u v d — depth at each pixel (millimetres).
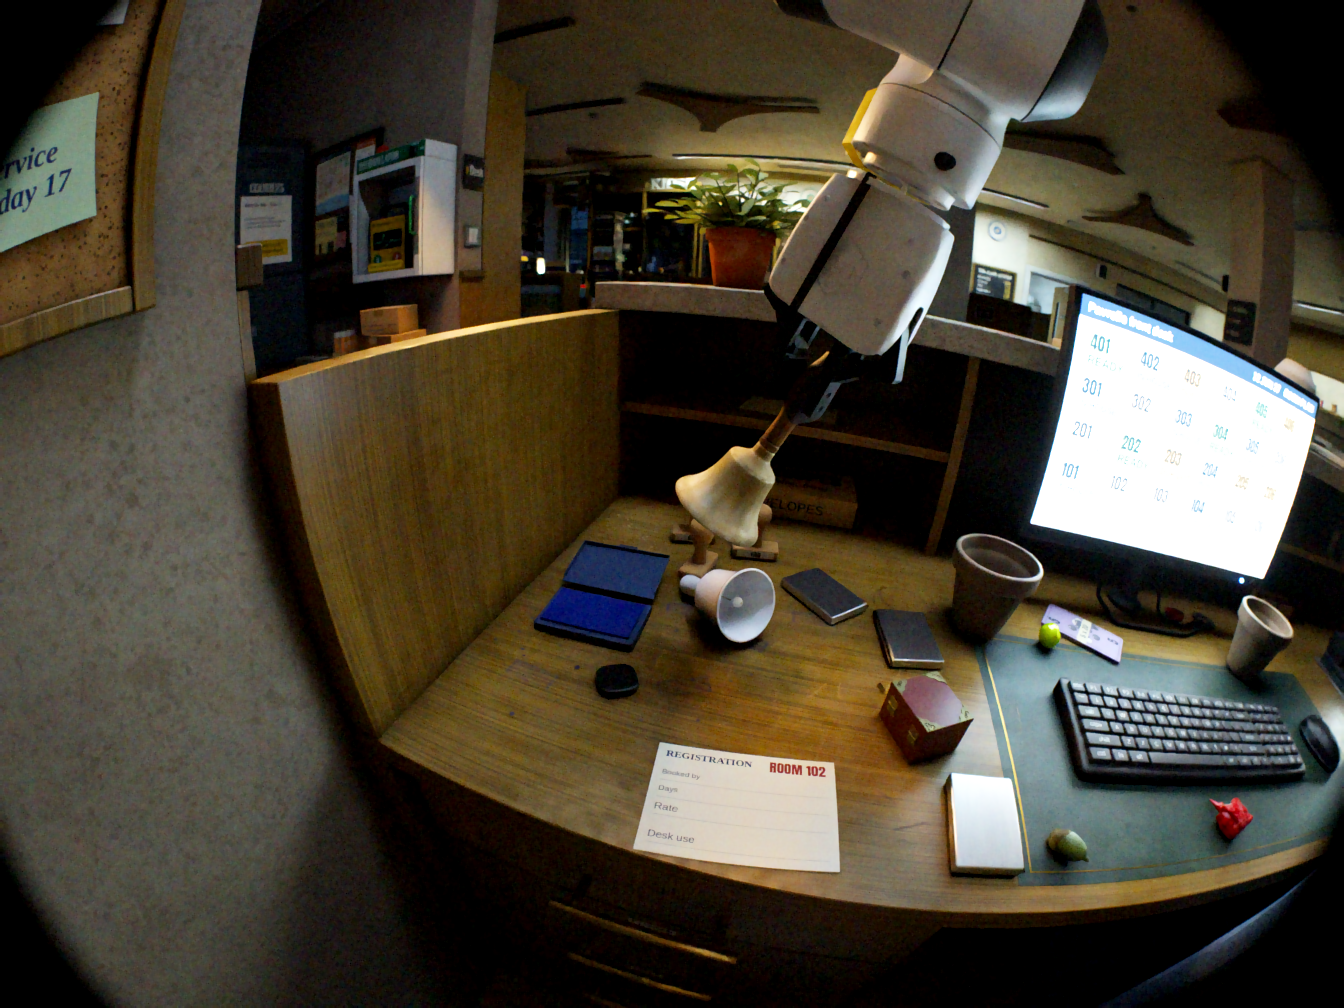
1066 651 500
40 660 123
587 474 716
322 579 307
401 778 407
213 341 223
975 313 4512
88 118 78
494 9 1371
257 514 282
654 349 886
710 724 428
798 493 787
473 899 548
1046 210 4810
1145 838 251
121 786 166
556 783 362
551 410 585
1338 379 2207
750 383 910
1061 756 360
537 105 3897
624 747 401
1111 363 444
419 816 435
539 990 679
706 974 449
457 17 1312
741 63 2860
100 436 161
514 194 1975
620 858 320
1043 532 555
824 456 920
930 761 380
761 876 295
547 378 561
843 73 2745
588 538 721
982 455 817
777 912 334
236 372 246
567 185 8017
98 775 150
